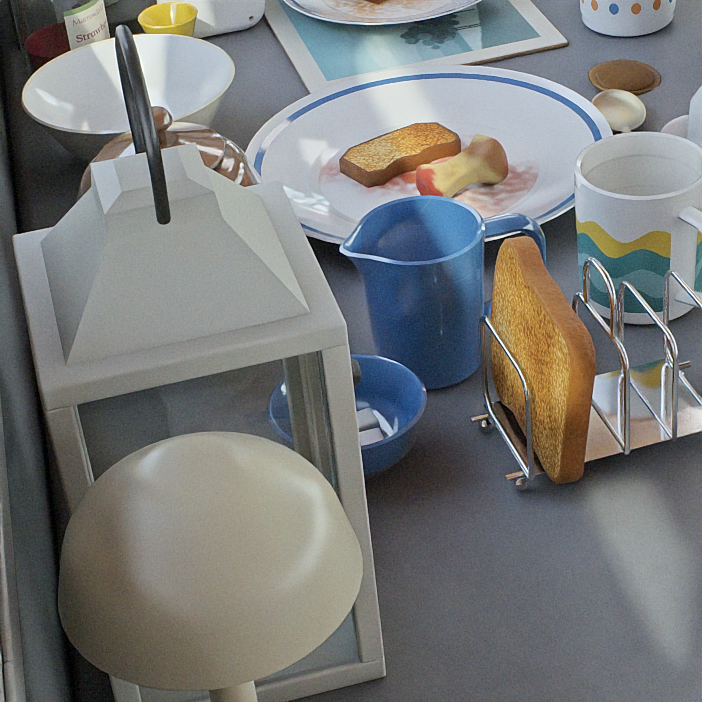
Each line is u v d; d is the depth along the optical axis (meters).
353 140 1.274
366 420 0.976
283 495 0.635
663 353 1.033
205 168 0.731
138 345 0.713
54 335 0.728
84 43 1.363
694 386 1.004
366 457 0.927
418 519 0.931
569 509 0.926
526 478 0.950
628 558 0.890
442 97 1.301
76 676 0.865
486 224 1.005
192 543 0.615
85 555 0.631
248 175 1.054
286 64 1.404
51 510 0.998
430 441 0.985
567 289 1.098
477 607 0.871
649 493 0.930
